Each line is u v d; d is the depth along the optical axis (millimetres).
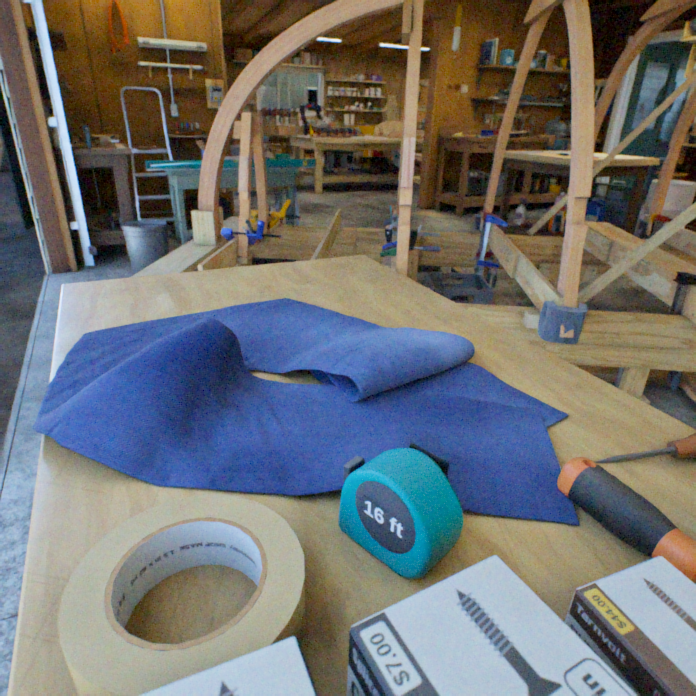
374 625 207
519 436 435
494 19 6005
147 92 4766
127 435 392
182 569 305
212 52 4868
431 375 538
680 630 228
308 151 11191
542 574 310
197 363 446
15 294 3226
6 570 1310
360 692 208
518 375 551
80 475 381
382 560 310
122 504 355
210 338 464
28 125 3238
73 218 3731
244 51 9643
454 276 2963
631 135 3021
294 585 256
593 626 239
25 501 1540
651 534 314
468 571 233
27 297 3182
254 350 583
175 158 5098
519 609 216
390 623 208
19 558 1346
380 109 11344
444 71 5992
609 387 531
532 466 400
